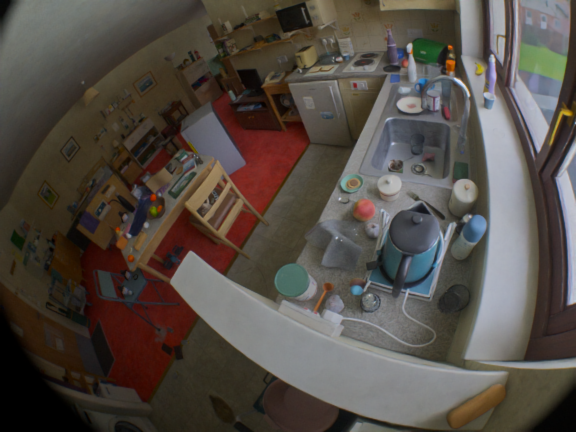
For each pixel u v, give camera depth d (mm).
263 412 496
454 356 310
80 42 816
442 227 648
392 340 452
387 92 1345
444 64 1428
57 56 613
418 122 1075
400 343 437
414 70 1298
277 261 1694
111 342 1173
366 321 521
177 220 2420
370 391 168
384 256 526
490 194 492
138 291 1233
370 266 567
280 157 2651
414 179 824
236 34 2529
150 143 4046
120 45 1937
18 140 643
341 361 215
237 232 2029
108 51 1716
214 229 1469
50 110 1246
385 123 1134
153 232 1284
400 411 129
